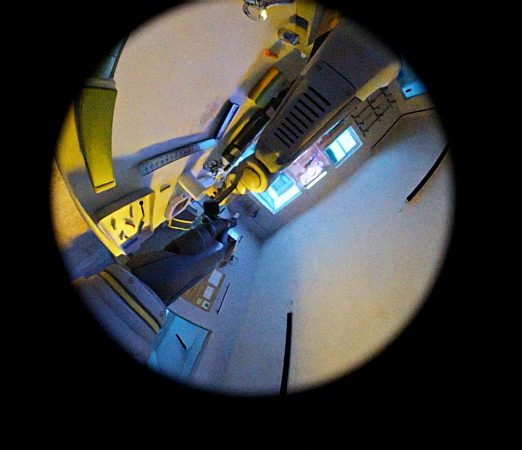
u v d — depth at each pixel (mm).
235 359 620
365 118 1496
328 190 2447
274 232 3216
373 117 1442
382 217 936
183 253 75
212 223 127
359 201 1477
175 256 67
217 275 1731
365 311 427
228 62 87
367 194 1393
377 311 340
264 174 147
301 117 79
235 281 1883
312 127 79
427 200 406
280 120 92
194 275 73
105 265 678
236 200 3154
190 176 251
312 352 397
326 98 57
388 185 1064
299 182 2559
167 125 108
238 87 146
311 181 2477
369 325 297
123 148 72
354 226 1282
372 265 707
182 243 80
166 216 303
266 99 200
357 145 1907
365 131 1570
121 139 64
